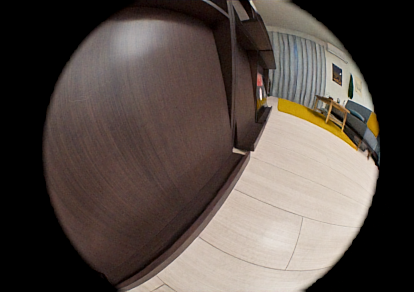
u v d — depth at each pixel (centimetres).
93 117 5.1
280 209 18.2
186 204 19.6
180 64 11.9
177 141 15.4
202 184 23.1
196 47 12.7
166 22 5.6
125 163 9.3
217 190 21.7
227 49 16.2
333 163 25.2
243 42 23.5
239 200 22.1
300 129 54.3
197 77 15.4
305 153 33.7
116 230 7.0
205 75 16.8
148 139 11.5
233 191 24.3
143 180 11.6
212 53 16.4
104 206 6.4
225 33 13.0
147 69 8.4
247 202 21.4
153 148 12.3
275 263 7.8
